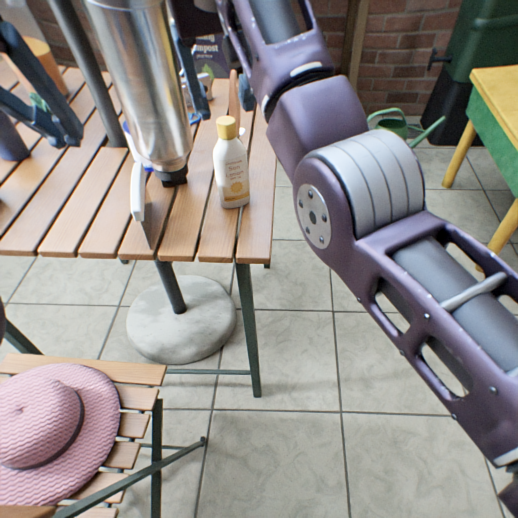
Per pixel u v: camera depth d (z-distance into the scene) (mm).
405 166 276
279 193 2043
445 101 2218
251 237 706
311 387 1319
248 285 814
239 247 688
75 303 1539
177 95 644
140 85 602
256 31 293
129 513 1070
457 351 223
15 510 445
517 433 205
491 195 2056
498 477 1147
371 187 268
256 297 1579
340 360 1393
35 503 652
